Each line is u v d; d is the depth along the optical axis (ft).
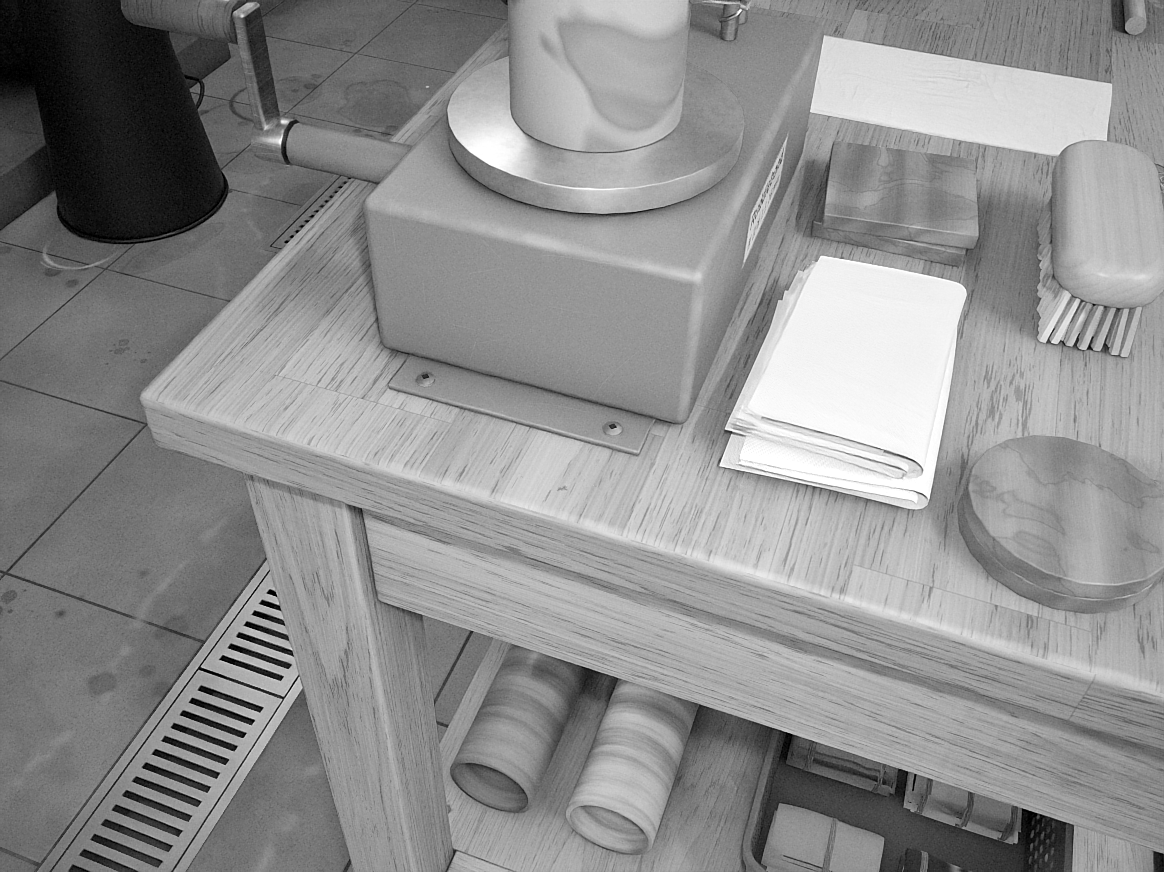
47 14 5.627
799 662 1.670
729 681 1.766
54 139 6.119
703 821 3.098
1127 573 1.336
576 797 2.932
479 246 1.477
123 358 5.676
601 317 1.485
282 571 1.965
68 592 4.600
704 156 1.506
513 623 1.874
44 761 4.045
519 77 1.496
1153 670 1.306
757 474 1.525
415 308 1.597
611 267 1.423
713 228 1.462
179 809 3.923
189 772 4.026
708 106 1.609
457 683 4.319
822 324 1.629
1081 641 1.334
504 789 3.140
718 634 1.695
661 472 1.524
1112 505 1.416
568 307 1.493
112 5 5.683
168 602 4.573
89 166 6.125
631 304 1.452
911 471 1.459
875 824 3.088
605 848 3.027
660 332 1.466
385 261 1.556
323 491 1.609
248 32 1.696
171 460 5.159
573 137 1.496
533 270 1.472
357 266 1.856
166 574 4.677
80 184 6.212
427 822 2.692
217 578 4.668
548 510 1.472
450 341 1.617
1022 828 3.089
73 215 6.389
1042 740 1.592
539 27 1.413
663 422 1.596
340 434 1.565
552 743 3.085
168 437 1.658
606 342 1.511
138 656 4.380
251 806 3.935
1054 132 2.222
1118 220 1.706
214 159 6.675
